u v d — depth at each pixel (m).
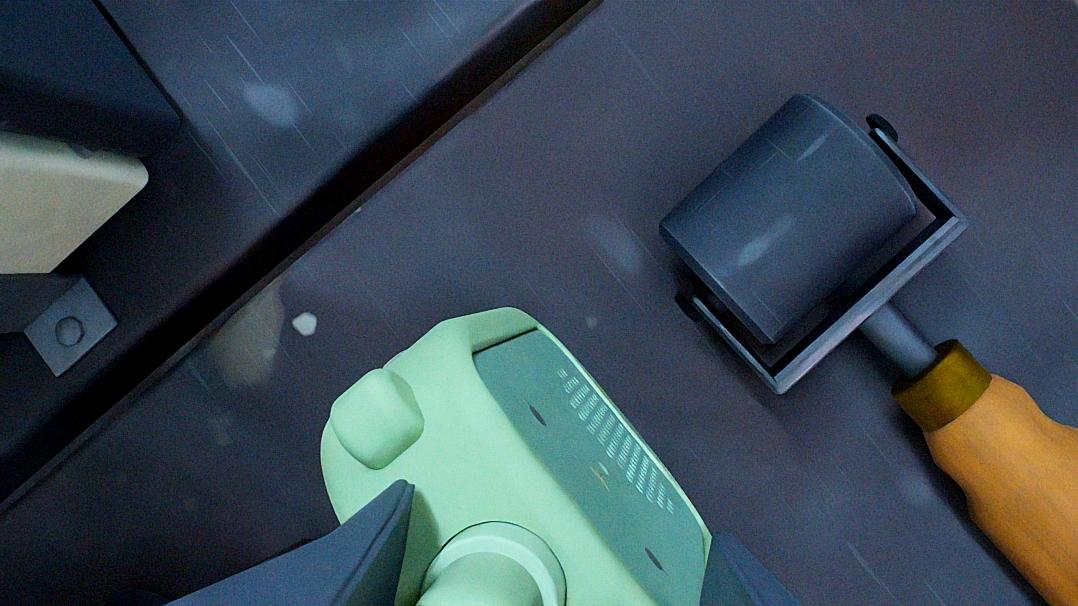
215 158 0.277
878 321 0.232
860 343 0.253
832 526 0.256
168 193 0.279
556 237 0.263
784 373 0.231
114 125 0.234
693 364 0.260
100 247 0.283
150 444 0.284
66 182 0.233
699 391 0.260
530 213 0.264
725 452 0.260
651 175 0.259
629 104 0.259
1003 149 0.246
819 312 0.254
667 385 0.261
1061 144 0.244
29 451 0.302
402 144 0.291
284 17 0.272
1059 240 0.245
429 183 0.268
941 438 0.229
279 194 0.274
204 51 0.276
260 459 0.279
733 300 0.221
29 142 0.218
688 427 0.261
